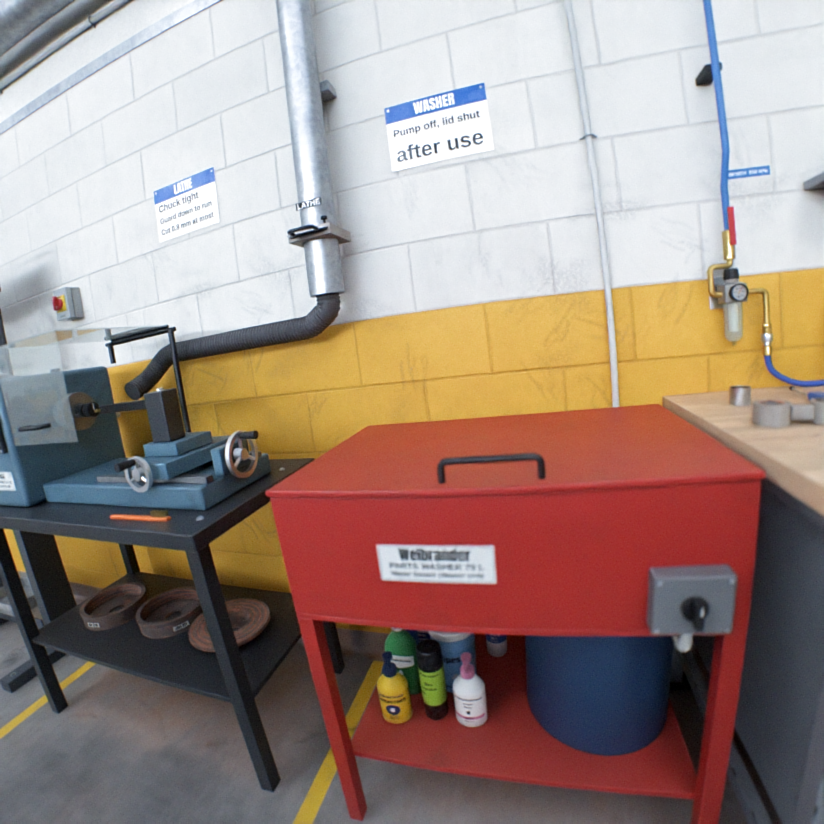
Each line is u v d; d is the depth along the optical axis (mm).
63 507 1087
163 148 1375
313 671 818
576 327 1111
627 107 965
